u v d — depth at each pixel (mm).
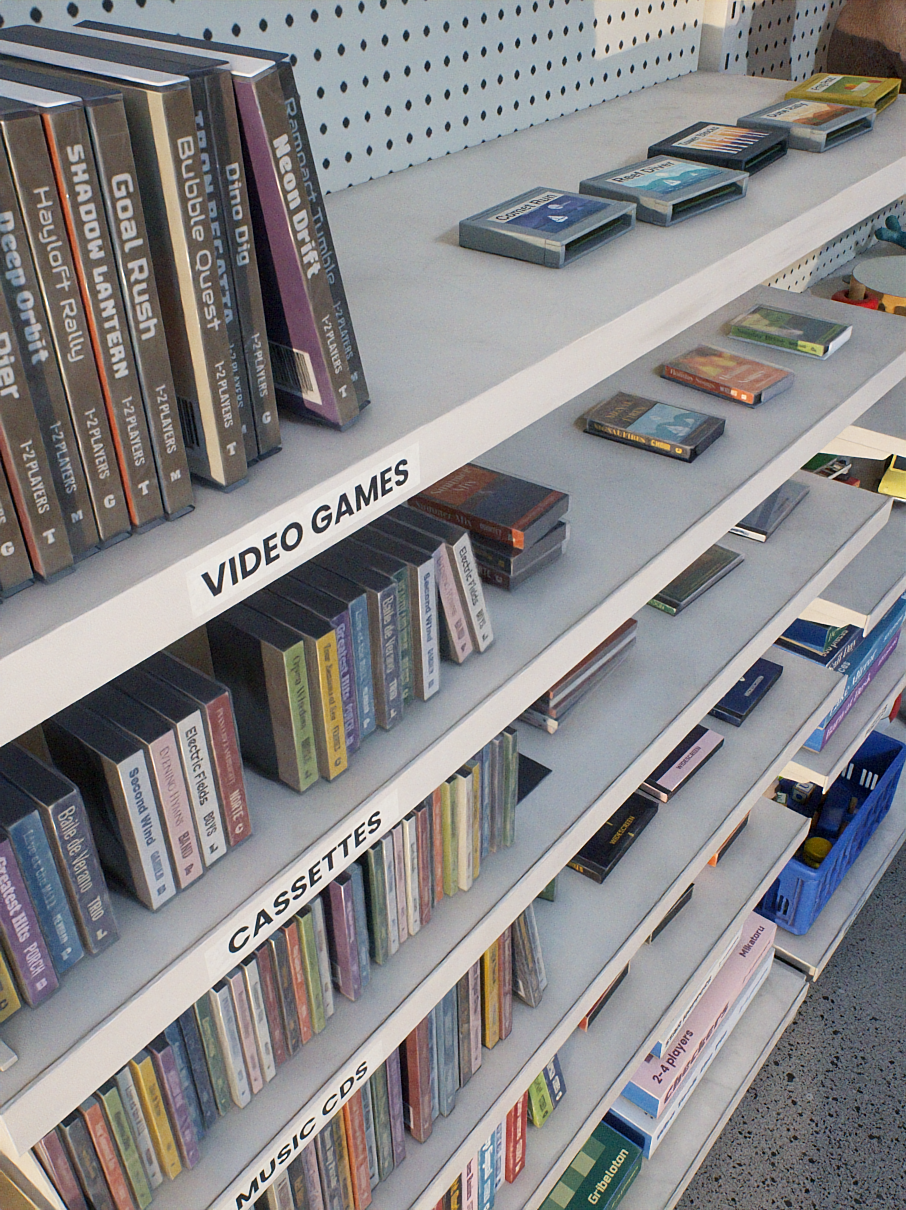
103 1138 624
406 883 810
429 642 700
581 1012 1126
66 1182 622
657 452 995
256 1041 724
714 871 1606
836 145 986
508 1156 1220
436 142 974
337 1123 862
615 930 1184
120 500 467
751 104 1124
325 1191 882
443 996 914
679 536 880
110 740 541
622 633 1060
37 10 665
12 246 390
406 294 711
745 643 1128
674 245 781
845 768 2269
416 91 933
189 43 481
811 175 916
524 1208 1227
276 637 606
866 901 2184
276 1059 750
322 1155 849
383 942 808
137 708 559
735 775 1370
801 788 2160
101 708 560
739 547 1273
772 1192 1737
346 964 775
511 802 882
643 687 1074
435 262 759
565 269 745
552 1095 1291
